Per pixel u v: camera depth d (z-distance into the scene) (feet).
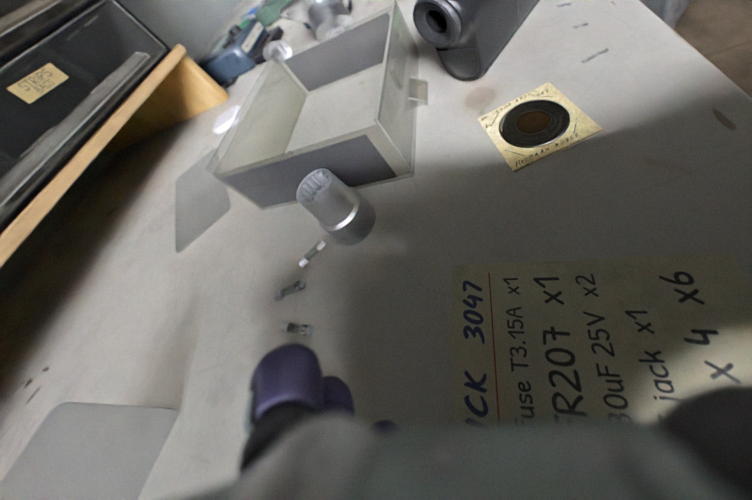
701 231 0.394
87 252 1.183
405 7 1.233
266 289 0.664
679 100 0.509
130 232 1.121
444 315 0.471
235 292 0.700
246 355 0.586
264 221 0.809
